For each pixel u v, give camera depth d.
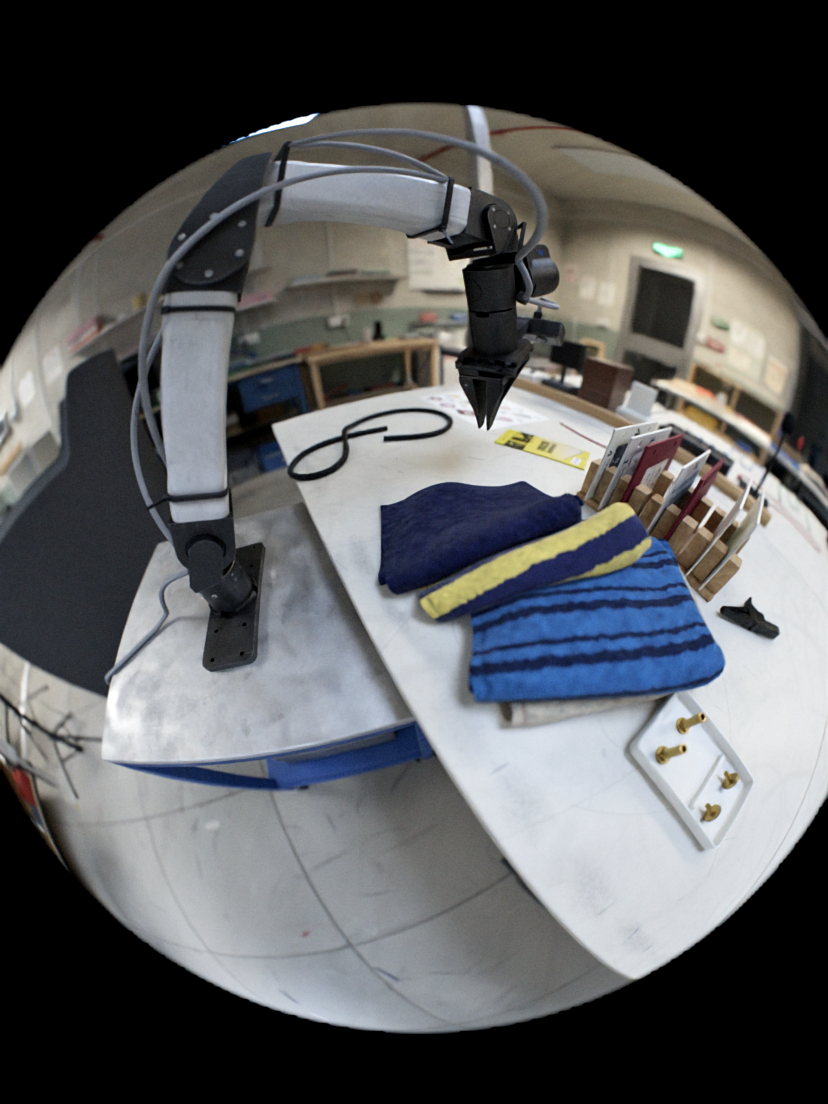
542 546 0.212
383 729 0.250
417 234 0.169
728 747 0.135
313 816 0.656
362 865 0.564
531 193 0.067
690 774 0.138
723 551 0.224
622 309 2.075
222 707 0.247
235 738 0.227
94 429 0.540
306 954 0.314
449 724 0.195
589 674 0.165
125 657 0.267
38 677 0.756
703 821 0.107
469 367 0.297
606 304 2.184
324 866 0.553
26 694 0.634
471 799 0.159
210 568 0.250
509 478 0.418
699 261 0.904
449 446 0.496
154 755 0.200
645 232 1.132
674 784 0.137
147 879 0.334
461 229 0.153
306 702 0.256
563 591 0.209
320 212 0.113
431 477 0.422
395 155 0.069
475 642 0.214
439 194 0.120
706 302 1.207
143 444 0.769
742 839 0.073
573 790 0.155
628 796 0.144
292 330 1.852
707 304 1.213
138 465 0.211
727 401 1.638
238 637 0.294
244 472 1.896
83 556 0.628
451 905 0.476
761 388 1.213
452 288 2.121
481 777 0.168
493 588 0.218
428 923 0.436
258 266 1.204
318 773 0.580
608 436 0.557
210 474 0.210
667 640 0.161
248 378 1.495
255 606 0.323
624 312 2.078
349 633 0.309
